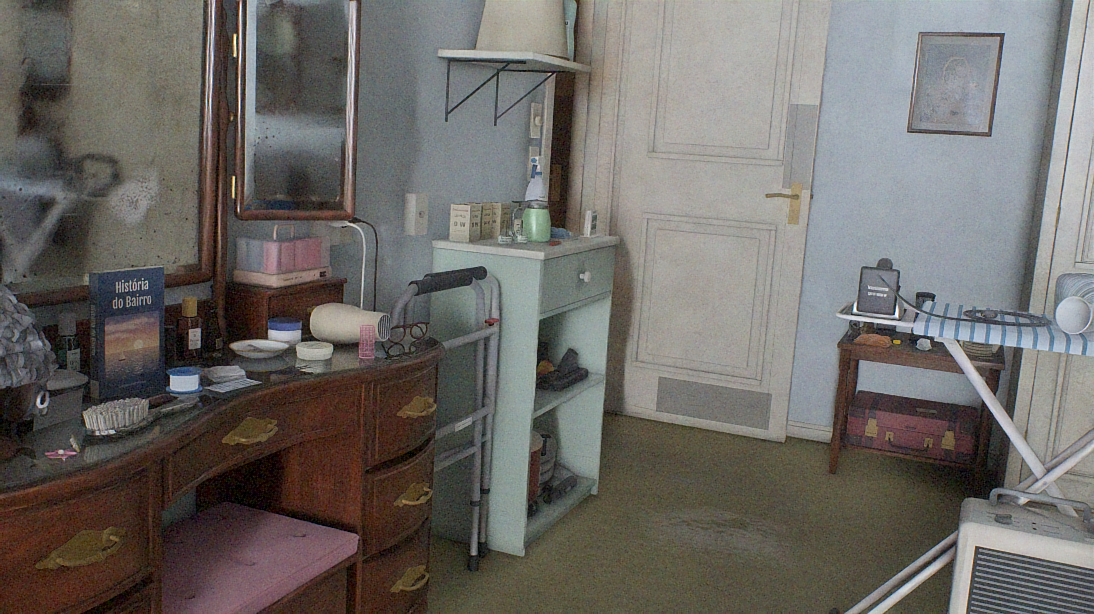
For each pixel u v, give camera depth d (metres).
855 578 2.905
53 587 1.261
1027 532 1.996
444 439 2.965
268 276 2.060
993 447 4.012
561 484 3.258
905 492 3.689
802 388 4.290
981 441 3.617
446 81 2.882
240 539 1.803
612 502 3.397
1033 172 3.830
